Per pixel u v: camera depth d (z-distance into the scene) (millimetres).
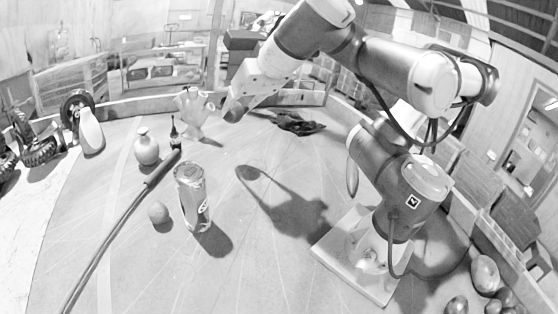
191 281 247
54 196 234
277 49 235
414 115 292
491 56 1616
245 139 632
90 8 2328
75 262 166
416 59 131
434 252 353
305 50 226
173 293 218
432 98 131
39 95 534
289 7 6827
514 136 1511
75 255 176
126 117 615
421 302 243
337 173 570
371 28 8385
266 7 6541
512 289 185
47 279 101
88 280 158
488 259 241
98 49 3620
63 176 292
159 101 662
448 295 243
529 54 905
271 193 459
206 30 6151
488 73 162
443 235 401
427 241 384
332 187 514
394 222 254
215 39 650
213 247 314
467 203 428
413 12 5906
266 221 390
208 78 734
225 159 530
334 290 279
